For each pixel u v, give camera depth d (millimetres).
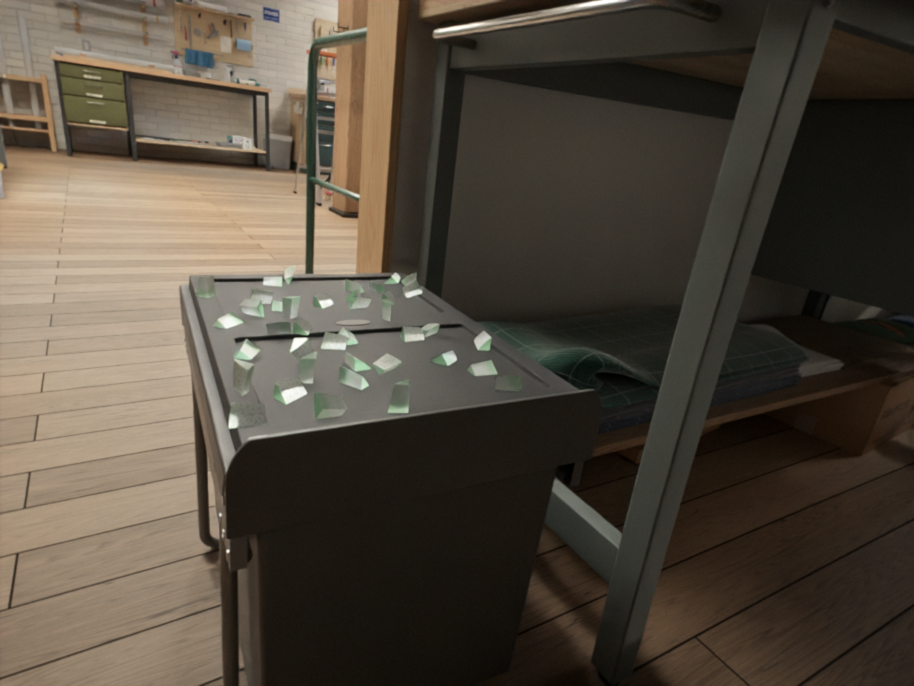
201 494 860
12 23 5676
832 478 1352
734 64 1054
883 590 1009
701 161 1473
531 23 643
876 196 1358
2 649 722
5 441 1125
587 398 555
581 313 1448
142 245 2696
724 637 864
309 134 1595
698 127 1422
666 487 641
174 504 1000
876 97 1318
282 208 4228
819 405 1536
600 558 749
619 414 961
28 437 1145
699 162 1471
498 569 621
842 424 1500
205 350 614
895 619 948
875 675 838
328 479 447
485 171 1148
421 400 529
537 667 775
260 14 6699
